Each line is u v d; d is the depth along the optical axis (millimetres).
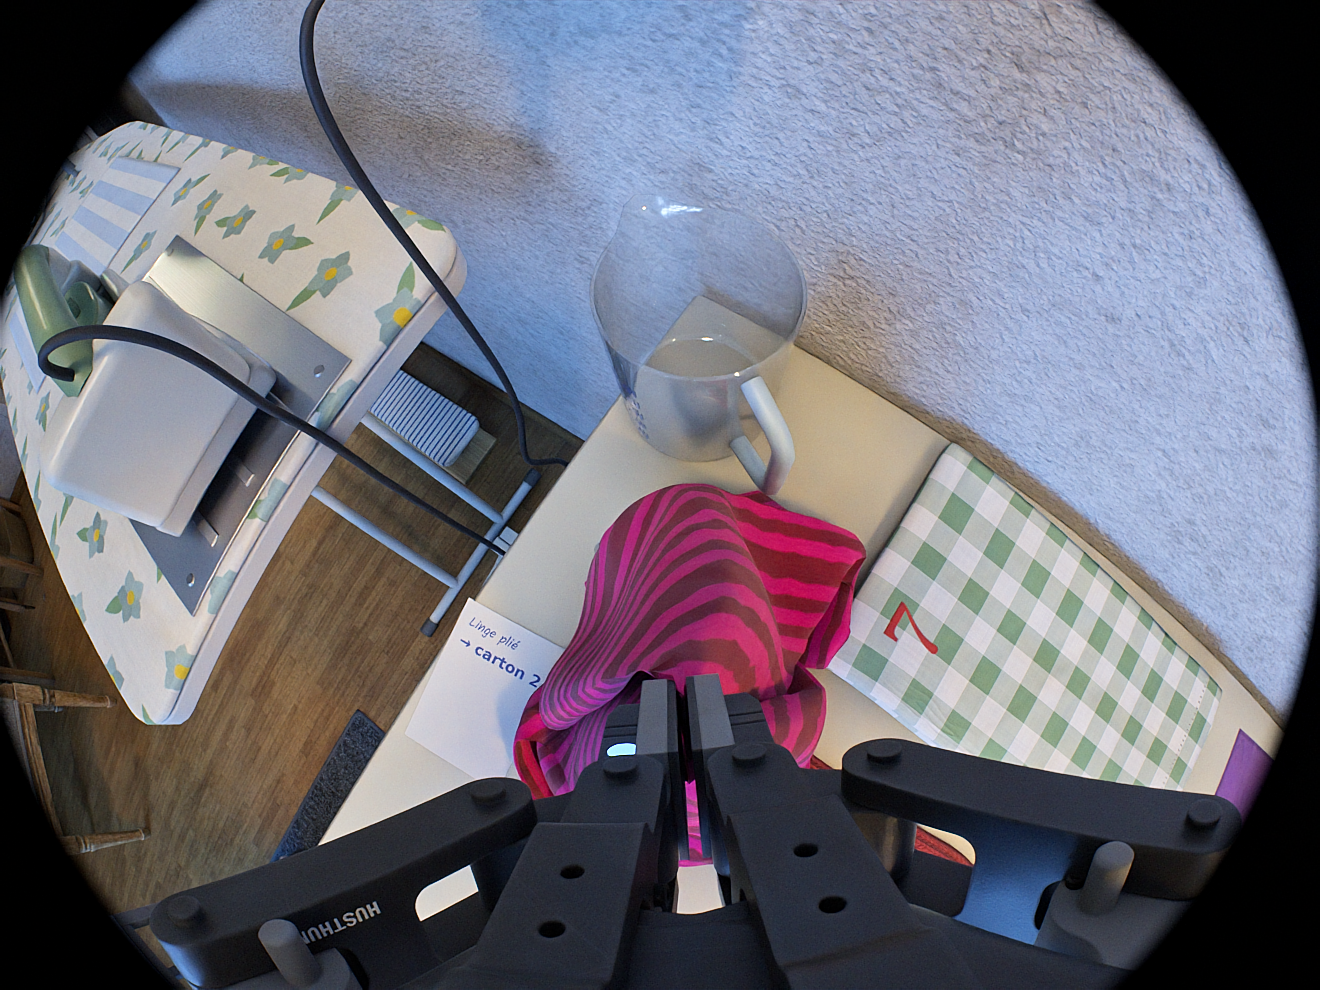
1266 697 288
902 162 217
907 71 171
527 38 260
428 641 1118
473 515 1173
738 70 221
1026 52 128
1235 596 259
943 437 371
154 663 260
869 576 339
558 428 1139
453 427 1100
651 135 298
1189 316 165
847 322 355
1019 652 316
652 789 76
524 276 594
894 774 69
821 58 190
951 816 59
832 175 252
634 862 52
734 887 60
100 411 171
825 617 326
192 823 1038
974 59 146
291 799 1049
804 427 379
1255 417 165
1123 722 294
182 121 695
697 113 263
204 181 365
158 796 1057
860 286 316
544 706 281
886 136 210
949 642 321
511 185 433
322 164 591
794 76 207
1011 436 337
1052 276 213
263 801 1050
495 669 356
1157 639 306
